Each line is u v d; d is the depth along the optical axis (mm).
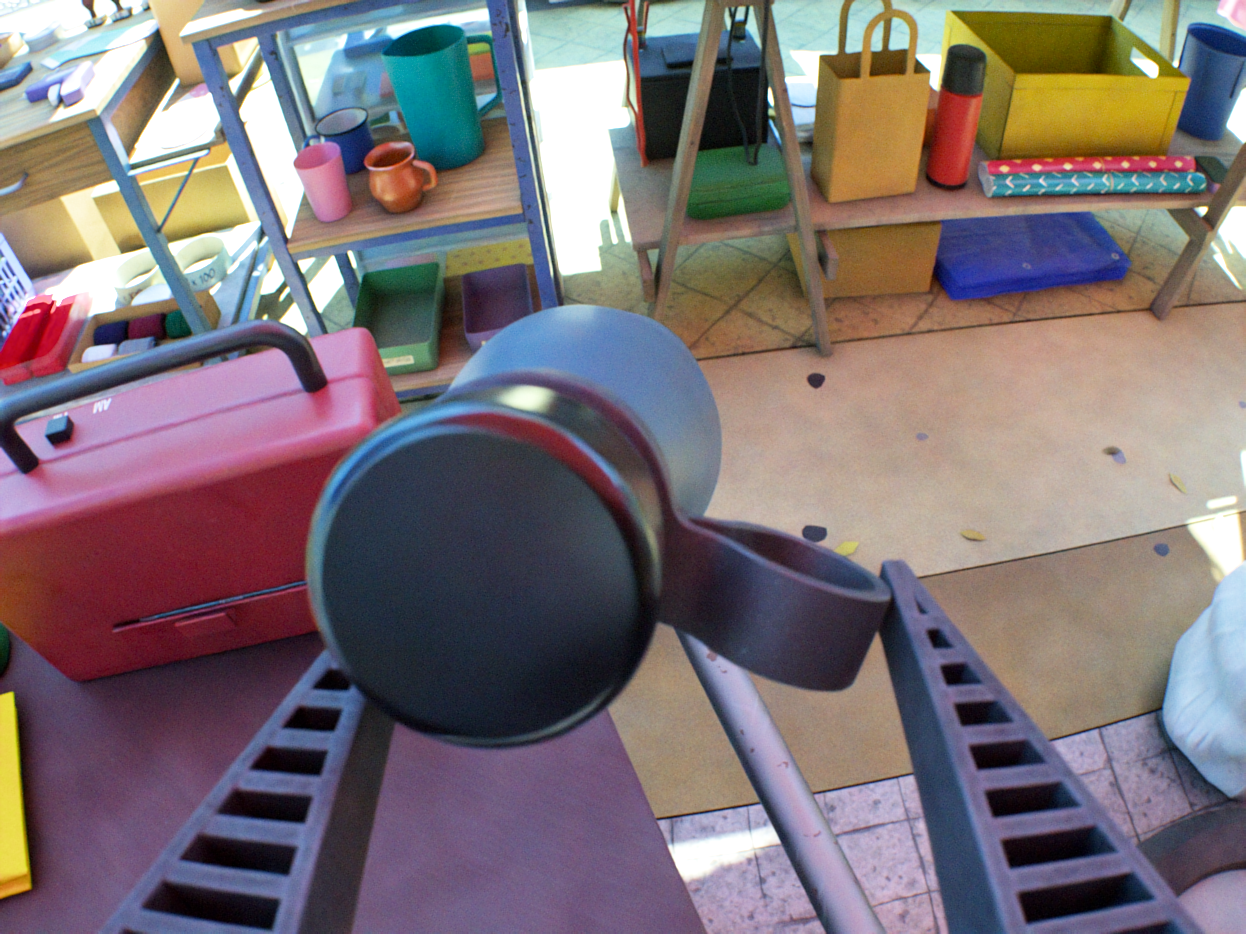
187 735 398
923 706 123
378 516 101
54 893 344
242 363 361
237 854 102
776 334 1629
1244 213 1826
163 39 1186
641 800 369
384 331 1534
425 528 101
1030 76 1341
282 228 1187
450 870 353
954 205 1421
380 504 101
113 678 420
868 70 1243
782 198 1410
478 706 105
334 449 333
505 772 381
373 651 104
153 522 336
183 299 1309
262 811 109
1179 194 1434
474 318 1533
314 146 1183
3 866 338
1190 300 1630
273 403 344
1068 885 91
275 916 96
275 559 375
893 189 1435
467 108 1217
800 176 1264
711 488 203
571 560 101
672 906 338
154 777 384
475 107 1238
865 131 1333
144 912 88
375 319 1558
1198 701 962
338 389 345
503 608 102
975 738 113
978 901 95
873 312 1650
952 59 1261
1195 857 825
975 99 1298
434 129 1217
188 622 374
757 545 155
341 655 105
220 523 348
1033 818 100
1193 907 811
